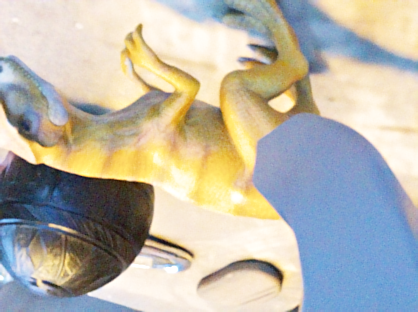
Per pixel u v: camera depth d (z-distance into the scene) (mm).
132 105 234
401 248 72
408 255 71
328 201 92
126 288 659
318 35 253
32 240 340
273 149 127
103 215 340
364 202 84
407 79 258
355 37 247
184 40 283
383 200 81
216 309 651
